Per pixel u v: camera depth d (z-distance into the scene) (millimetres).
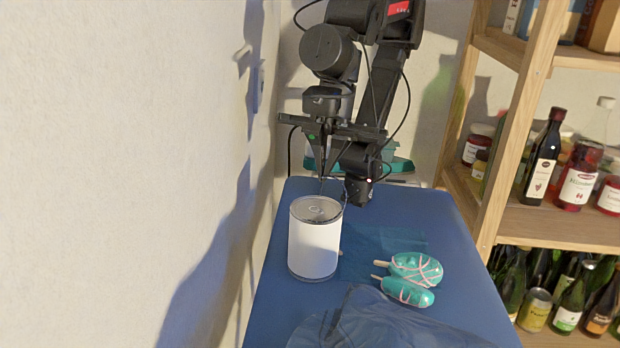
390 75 819
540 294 1115
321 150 646
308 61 566
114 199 292
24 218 203
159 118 358
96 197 268
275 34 1009
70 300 249
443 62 1103
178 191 425
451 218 866
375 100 823
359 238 774
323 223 608
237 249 785
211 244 583
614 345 1122
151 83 335
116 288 308
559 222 927
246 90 723
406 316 486
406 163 1047
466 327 599
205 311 584
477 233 867
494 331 596
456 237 805
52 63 213
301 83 1147
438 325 476
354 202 875
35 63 200
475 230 880
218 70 531
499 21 1051
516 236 862
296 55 1115
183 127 421
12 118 189
